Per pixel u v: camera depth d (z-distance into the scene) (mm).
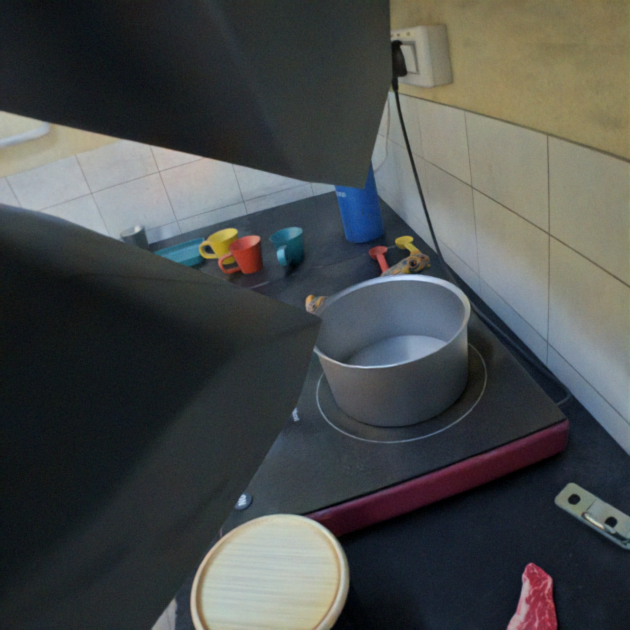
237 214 1343
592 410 535
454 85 646
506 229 617
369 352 595
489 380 526
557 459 495
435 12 619
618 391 472
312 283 920
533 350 648
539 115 475
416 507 450
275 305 58
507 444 453
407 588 401
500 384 518
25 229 52
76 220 1196
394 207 1166
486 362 553
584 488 458
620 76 345
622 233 396
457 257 837
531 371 619
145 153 1177
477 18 520
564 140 436
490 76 542
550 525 431
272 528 328
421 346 589
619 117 364
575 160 427
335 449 475
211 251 1154
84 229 71
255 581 293
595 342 490
